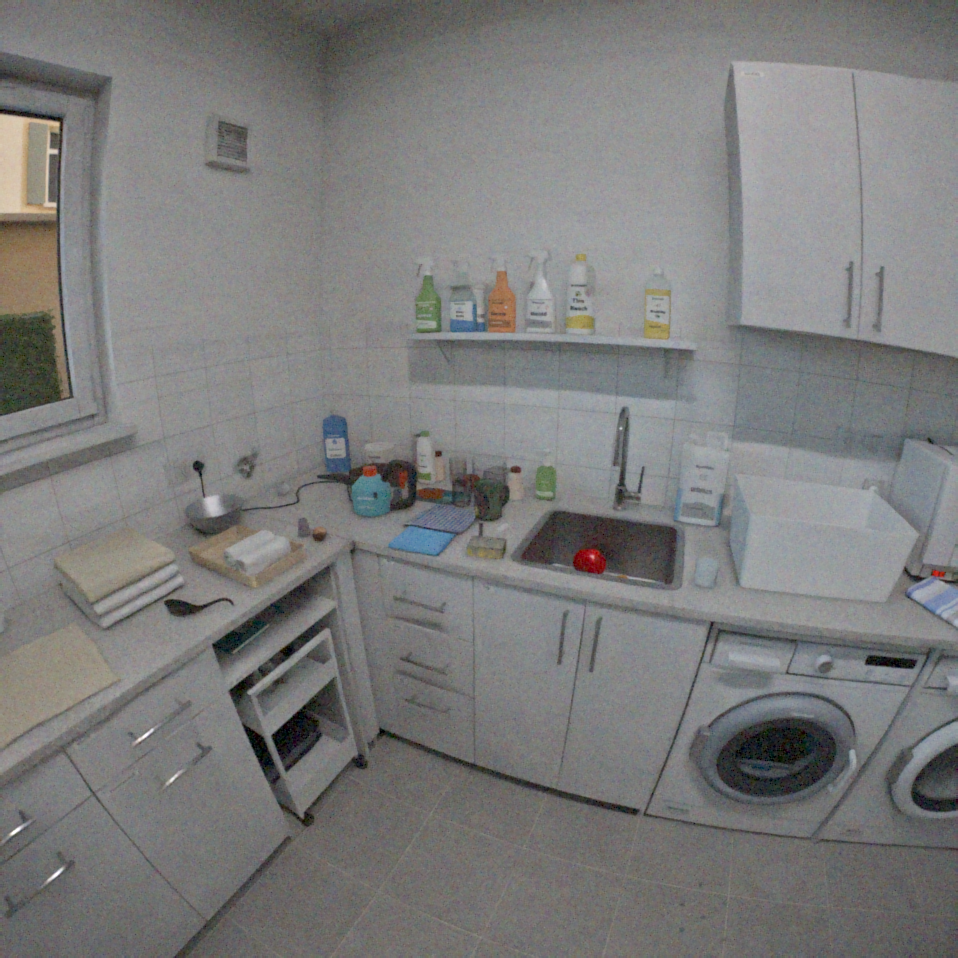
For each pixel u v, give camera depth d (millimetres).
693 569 1128
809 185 822
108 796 624
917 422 1085
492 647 1248
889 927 665
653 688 1074
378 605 1386
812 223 851
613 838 1191
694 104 1101
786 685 945
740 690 1003
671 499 1532
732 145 975
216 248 1355
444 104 1421
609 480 1609
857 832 935
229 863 900
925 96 600
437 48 1349
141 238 1094
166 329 1251
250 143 1310
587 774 1255
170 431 1327
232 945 796
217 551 1229
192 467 1417
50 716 570
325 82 1567
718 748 1023
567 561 1560
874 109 675
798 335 1202
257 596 1030
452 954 851
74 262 981
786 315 950
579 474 1650
